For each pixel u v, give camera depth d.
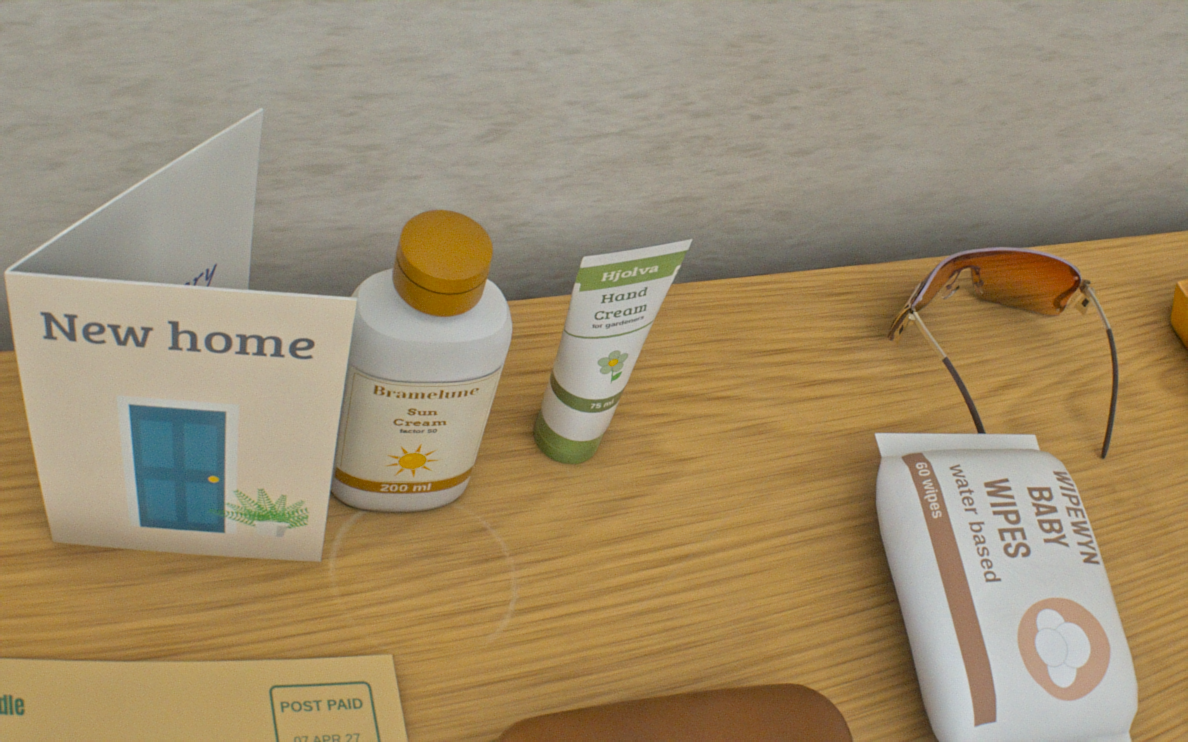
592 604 0.573
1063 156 0.854
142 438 0.457
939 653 0.562
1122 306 0.841
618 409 0.654
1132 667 0.571
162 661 0.483
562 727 0.489
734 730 0.507
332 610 0.528
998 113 0.787
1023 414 0.741
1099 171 0.888
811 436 0.681
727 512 0.631
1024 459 0.632
